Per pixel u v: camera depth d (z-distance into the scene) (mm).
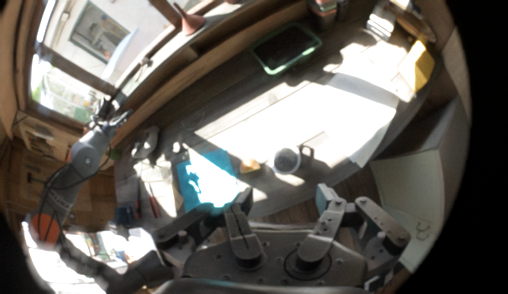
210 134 496
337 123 315
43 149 486
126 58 874
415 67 135
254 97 466
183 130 562
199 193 433
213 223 88
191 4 1091
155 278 319
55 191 163
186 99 616
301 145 349
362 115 279
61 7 574
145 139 577
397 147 421
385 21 215
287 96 416
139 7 1416
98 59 1721
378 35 278
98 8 1081
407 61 163
